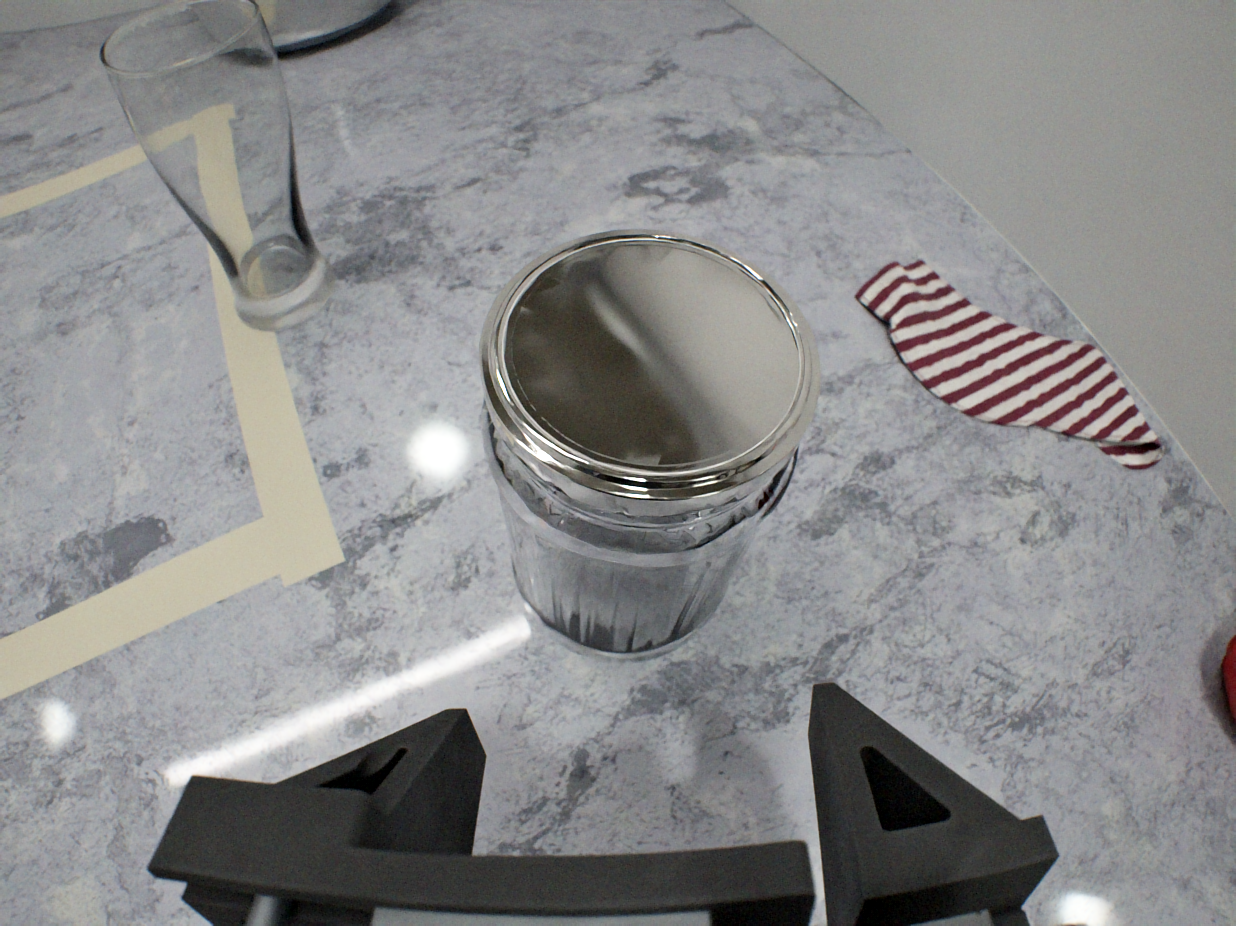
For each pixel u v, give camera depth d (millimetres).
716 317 175
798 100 517
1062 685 296
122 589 283
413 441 336
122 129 465
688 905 67
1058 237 410
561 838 254
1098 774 274
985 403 373
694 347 169
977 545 331
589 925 67
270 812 79
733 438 158
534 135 465
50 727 246
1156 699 293
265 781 251
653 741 276
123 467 315
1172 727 285
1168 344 360
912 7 424
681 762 272
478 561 309
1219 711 290
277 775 253
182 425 330
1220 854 254
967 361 388
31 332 355
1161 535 342
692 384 164
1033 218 422
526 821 256
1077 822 262
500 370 161
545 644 293
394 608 295
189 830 75
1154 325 365
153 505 307
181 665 270
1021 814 265
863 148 491
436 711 275
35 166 438
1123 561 332
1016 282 432
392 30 544
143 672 266
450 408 347
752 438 158
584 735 275
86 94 493
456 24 551
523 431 155
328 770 101
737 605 308
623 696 285
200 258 391
